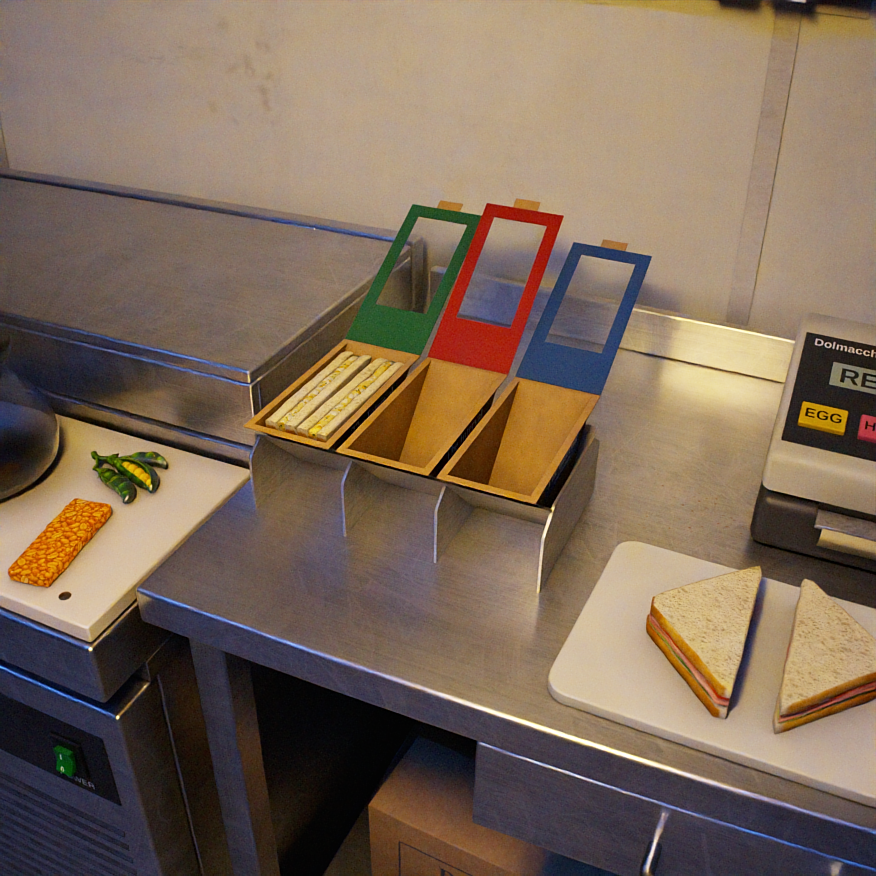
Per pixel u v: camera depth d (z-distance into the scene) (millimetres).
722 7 1054
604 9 1106
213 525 929
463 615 833
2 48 1478
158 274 1190
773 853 704
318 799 1421
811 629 762
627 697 741
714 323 1192
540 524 929
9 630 878
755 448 1066
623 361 1230
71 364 1089
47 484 1009
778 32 1040
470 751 1257
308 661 800
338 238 1301
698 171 1156
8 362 1133
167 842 1036
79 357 1078
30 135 1542
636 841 757
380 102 1276
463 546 912
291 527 930
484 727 753
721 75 1091
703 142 1137
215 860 1150
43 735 979
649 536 930
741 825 696
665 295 1252
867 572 889
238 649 831
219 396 1020
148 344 1032
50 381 1119
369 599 847
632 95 1143
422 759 1245
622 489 995
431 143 1277
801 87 1062
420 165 1299
